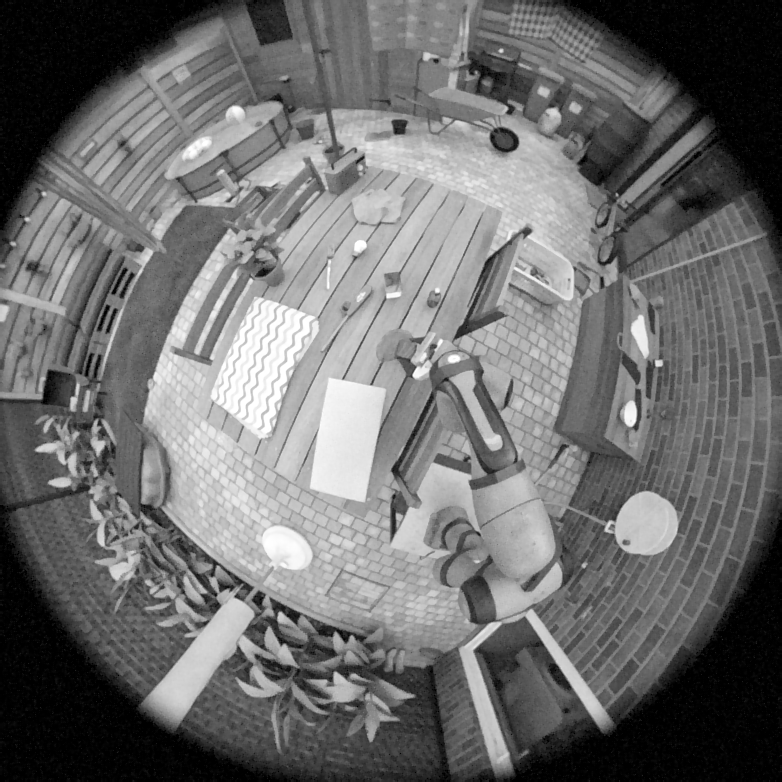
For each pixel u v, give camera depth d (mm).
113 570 569
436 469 889
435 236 832
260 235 550
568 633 585
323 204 857
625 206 1682
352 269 816
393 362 780
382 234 833
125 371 1536
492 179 1732
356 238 832
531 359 1531
